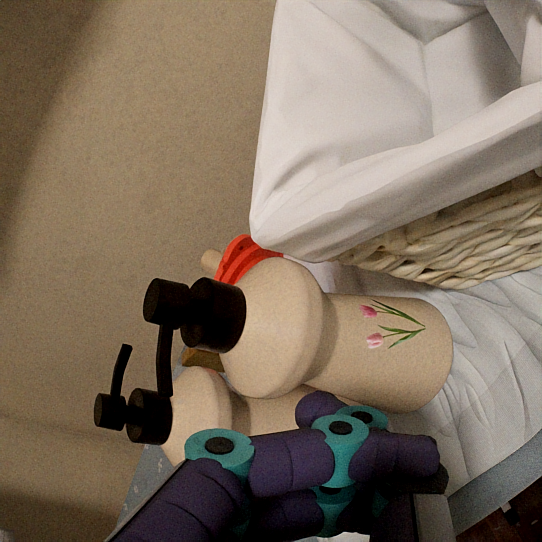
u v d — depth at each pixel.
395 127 0.237
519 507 0.825
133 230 0.558
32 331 0.597
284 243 0.179
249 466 0.081
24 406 0.690
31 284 0.550
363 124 0.223
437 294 0.269
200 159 0.530
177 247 0.597
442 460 0.224
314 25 0.245
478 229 0.179
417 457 0.086
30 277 0.543
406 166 0.124
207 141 0.518
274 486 0.082
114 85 0.436
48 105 0.420
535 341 0.203
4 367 0.620
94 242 0.548
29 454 0.665
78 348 0.648
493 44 0.253
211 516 0.065
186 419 0.210
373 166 0.135
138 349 0.690
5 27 0.343
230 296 0.179
